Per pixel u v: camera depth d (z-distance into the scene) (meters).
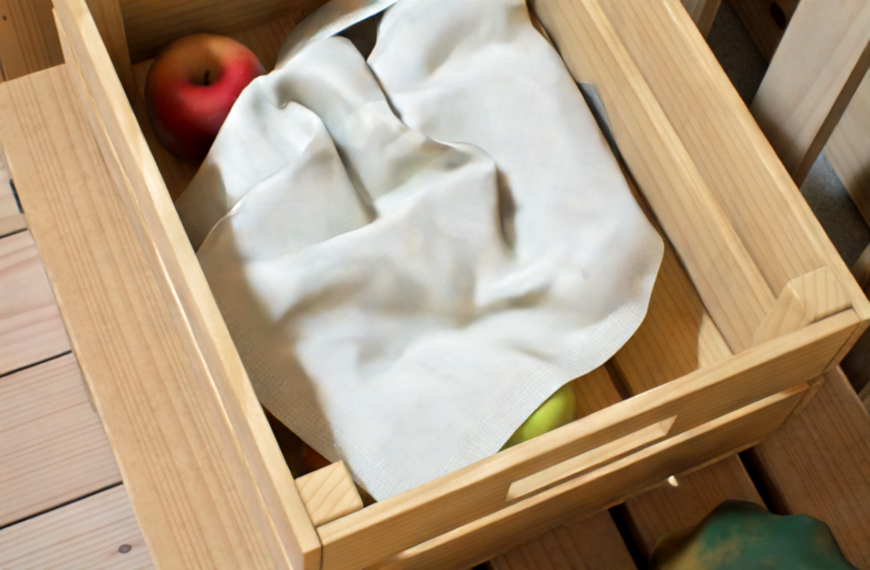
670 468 0.832
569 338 0.837
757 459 0.885
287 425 0.792
